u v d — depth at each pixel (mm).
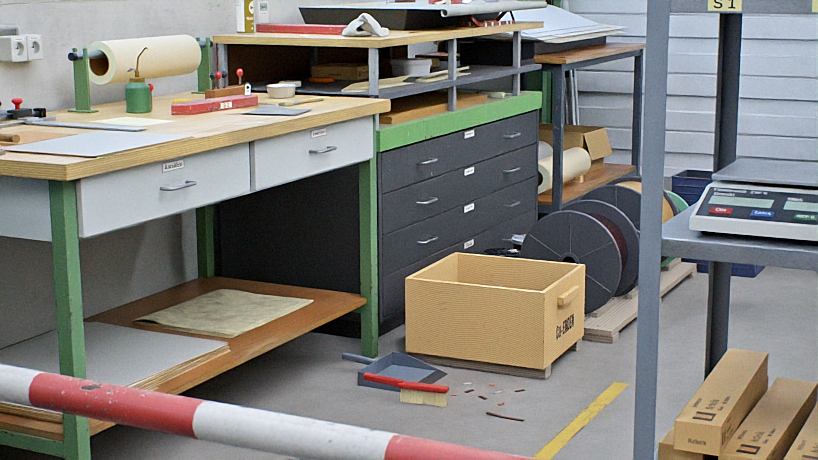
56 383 1045
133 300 4578
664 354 4528
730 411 2126
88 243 4338
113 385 1030
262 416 962
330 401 4055
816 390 2418
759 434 2161
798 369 4354
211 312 4244
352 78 5087
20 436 3223
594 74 7673
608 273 4756
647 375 2083
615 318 4805
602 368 4374
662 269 5573
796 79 7153
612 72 7627
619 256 4727
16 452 3640
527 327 4230
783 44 7169
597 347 4614
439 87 4930
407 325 4417
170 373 3574
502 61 5763
